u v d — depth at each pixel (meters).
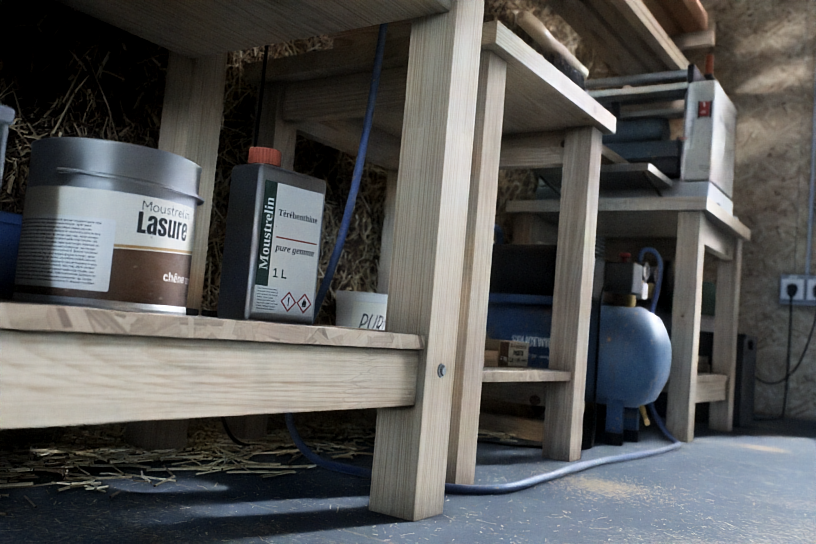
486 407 1.961
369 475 1.191
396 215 1.016
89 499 0.922
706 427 2.551
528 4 2.659
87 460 1.117
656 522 1.065
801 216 3.387
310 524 0.896
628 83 2.444
